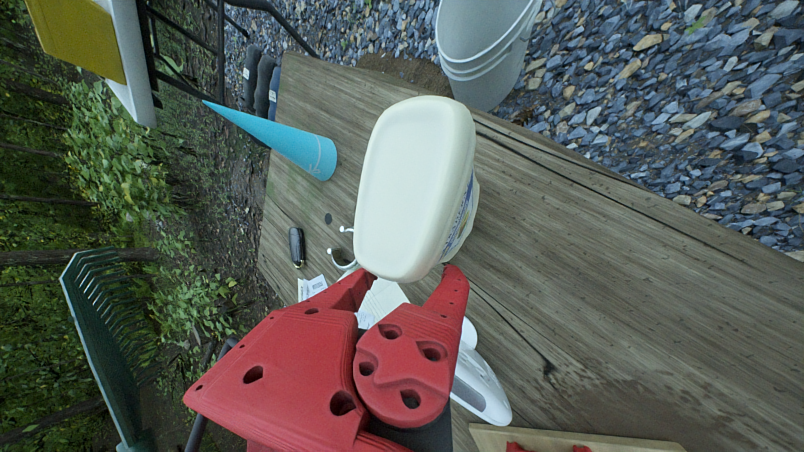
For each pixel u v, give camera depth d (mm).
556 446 165
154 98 591
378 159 68
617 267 128
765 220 395
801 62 343
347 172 242
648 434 137
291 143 204
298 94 260
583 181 128
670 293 118
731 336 109
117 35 464
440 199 59
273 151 324
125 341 8044
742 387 111
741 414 113
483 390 125
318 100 242
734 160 399
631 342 132
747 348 107
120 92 604
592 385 149
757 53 361
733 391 113
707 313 112
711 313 111
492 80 483
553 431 171
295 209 326
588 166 125
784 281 96
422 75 689
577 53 481
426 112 55
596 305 138
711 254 106
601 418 151
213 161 1940
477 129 154
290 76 261
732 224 416
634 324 129
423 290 218
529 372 174
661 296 120
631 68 440
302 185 300
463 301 66
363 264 83
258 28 1134
